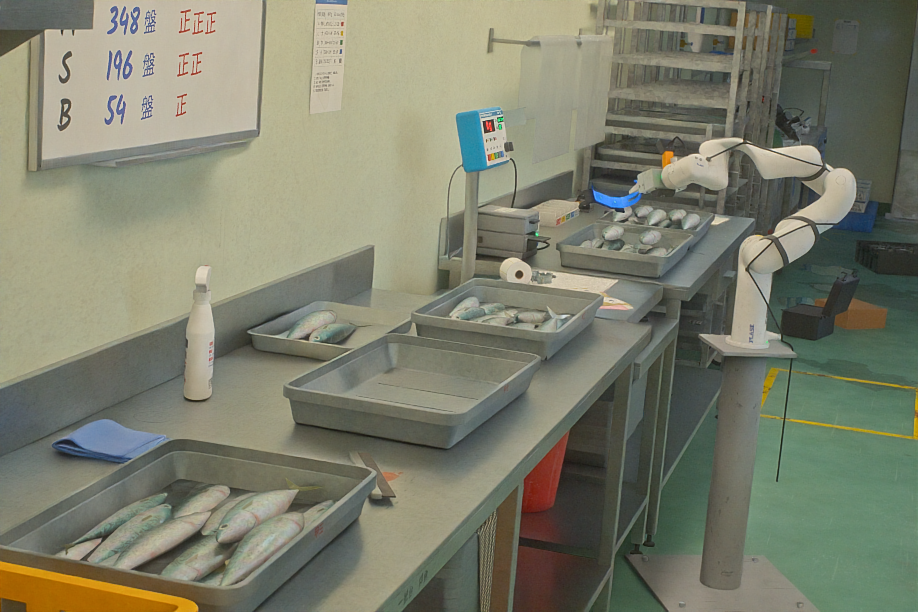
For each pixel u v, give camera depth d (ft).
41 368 8.787
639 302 14.264
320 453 8.922
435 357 10.952
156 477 7.950
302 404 9.393
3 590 5.972
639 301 14.313
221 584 6.495
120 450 8.569
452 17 15.470
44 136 8.458
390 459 8.911
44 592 5.918
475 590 11.169
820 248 37.975
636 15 24.011
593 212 20.218
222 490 7.950
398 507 8.096
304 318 11.850
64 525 7.089
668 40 27.342
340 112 12.847
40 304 8.748
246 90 10.886
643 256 15.517
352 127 13.162
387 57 13.780
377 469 8.620
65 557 6.868
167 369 10.213
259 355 11.131
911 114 44.334
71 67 8.633
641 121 21.666
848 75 45.092
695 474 18.606
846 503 17.934
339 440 9.206
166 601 5.779
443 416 9.060
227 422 9.398
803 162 14.256
